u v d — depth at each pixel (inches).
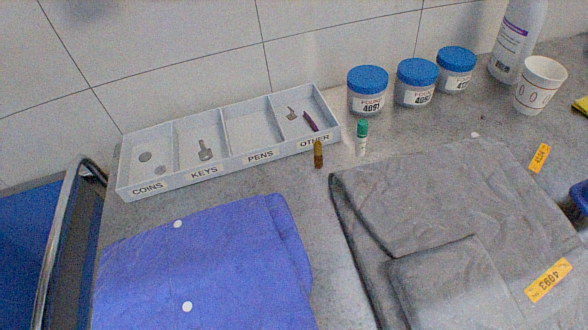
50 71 17.01
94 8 15.31
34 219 22.80
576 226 13.43
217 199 17.39
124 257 14.08
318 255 14.47
